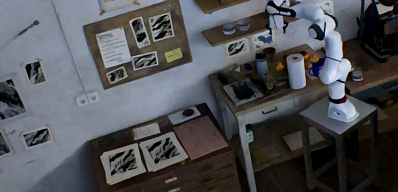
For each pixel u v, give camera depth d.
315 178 4.471
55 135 4.489
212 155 4.130
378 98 4.929
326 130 3.940
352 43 4.790
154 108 4.637
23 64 4.118
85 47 4.198
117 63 4.322
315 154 4.866
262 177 4.752
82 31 4.130
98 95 4.390
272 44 4.665
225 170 4.222
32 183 4.646
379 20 4.343
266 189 4.624
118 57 4.300
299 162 4.820
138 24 4.214
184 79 4.586
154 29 4.272
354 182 4.504
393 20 4.391
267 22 4.325
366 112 3.974
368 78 4.321
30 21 3.980
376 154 4.219
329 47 3.720
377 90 4.371
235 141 4.863
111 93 4.452
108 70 4.330
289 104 4.260
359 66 4.481
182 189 4.189
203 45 4.483
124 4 4.119
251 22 4.376
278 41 4.673
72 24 4.081
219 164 4.176
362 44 4.689
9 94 4.200
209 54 4.540
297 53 4.583
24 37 4.024
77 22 4.085
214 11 4.075
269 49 4.604
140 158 4.254
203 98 4.731
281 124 4.940
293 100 4.258
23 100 4.256
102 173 4.196
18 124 4.346
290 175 4.708
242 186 4.707
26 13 3.944
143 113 4.630
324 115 4.035
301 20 4.638
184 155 4.185
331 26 3.721
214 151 4.164
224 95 4.316
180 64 4.483
